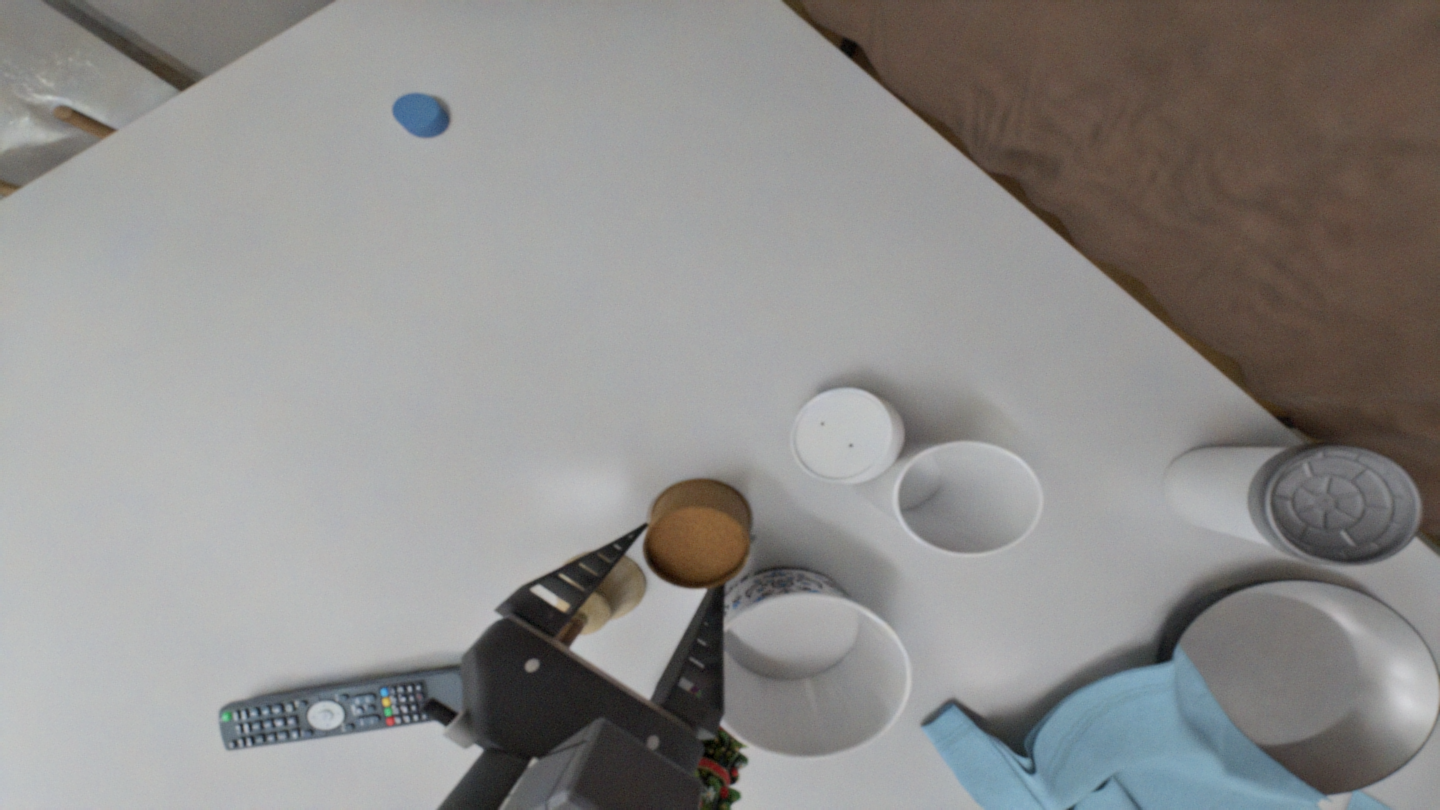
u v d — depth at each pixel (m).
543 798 0.103
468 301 0.365
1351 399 0.318
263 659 0.349
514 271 0.366
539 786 0.110
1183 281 0.342
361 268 0.366
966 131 0.365
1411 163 0.216
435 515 0.356
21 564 0.352
